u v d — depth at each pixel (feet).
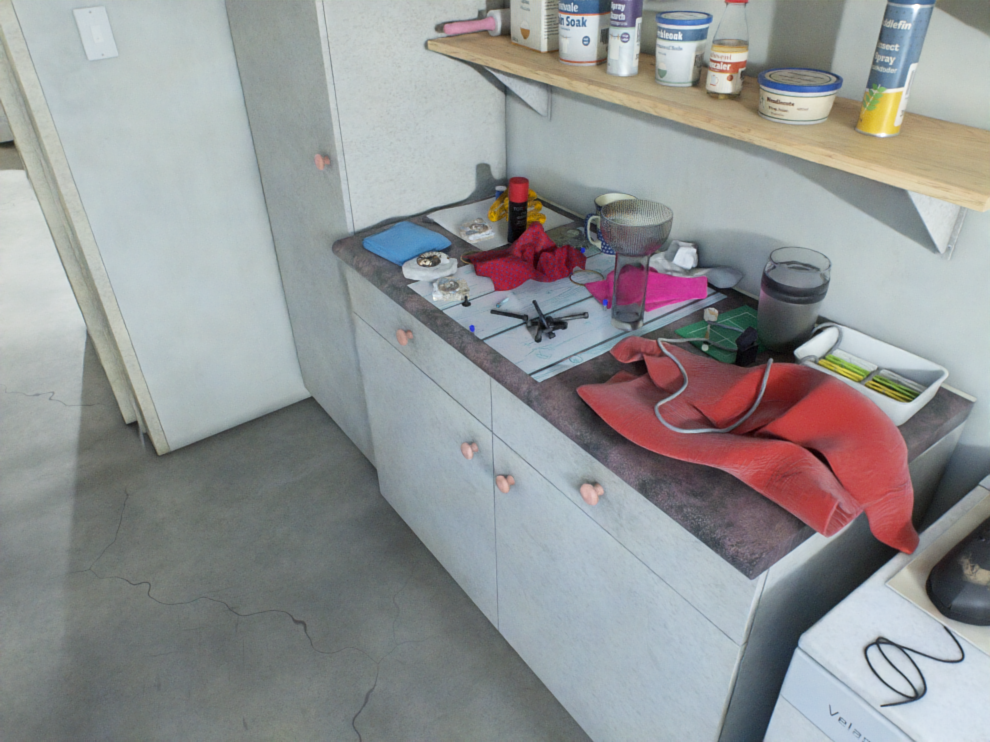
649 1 4.614
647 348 4.135
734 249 4.759
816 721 2.955
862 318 4.179
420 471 6.045
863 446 3.252
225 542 7.068
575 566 4.411
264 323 8.165
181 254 7.273
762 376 3.641
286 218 7.038
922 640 2.833
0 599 6.563
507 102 6.171
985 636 2.826
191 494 7.627
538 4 4.694
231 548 7.004
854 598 3.004
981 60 3.243
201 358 7.910
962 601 2.842
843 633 2.870
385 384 6.000
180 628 6.270
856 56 3.688
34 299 11.268
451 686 5.766
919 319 3.903
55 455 8.196
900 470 3.265
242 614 6.376
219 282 7.639
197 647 6.112
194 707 5.668
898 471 3.259
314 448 8.185
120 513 7.424
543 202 6.164
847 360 4.072
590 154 5.562
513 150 6.340
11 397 9.140
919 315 3.896
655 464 3.465
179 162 6.867
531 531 4.736
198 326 7.724
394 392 5.894
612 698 4.626
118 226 6.808
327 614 6.355
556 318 4.534
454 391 4.949
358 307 5.887
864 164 3.011
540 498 4.473
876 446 3.257
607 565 4.096
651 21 4.657
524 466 4.497
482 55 4.866
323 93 5.328
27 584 6.698
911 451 3.533
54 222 7.176
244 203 7.412
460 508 5.606
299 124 5.921
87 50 6.015
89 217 6.627
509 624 5.622
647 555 3.733
